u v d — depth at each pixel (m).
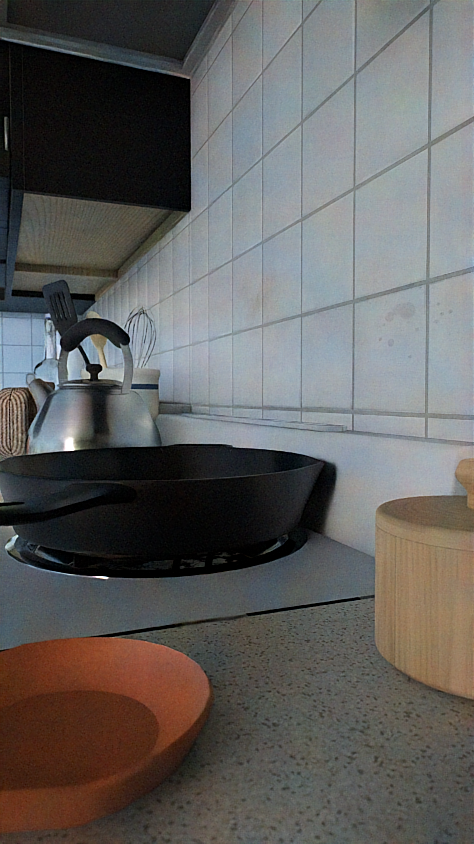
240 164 0.865
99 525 0.383
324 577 0.384
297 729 0.209
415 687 0.240
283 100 0.734
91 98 1.019
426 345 0.498
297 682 0.244
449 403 0.472
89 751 0.188
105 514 0.379
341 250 0.616
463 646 0.227
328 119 0.636
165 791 0.177
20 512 0.257
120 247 1.452
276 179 0.756
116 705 0.216
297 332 0.709
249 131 0.833
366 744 0.201
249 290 0.842
